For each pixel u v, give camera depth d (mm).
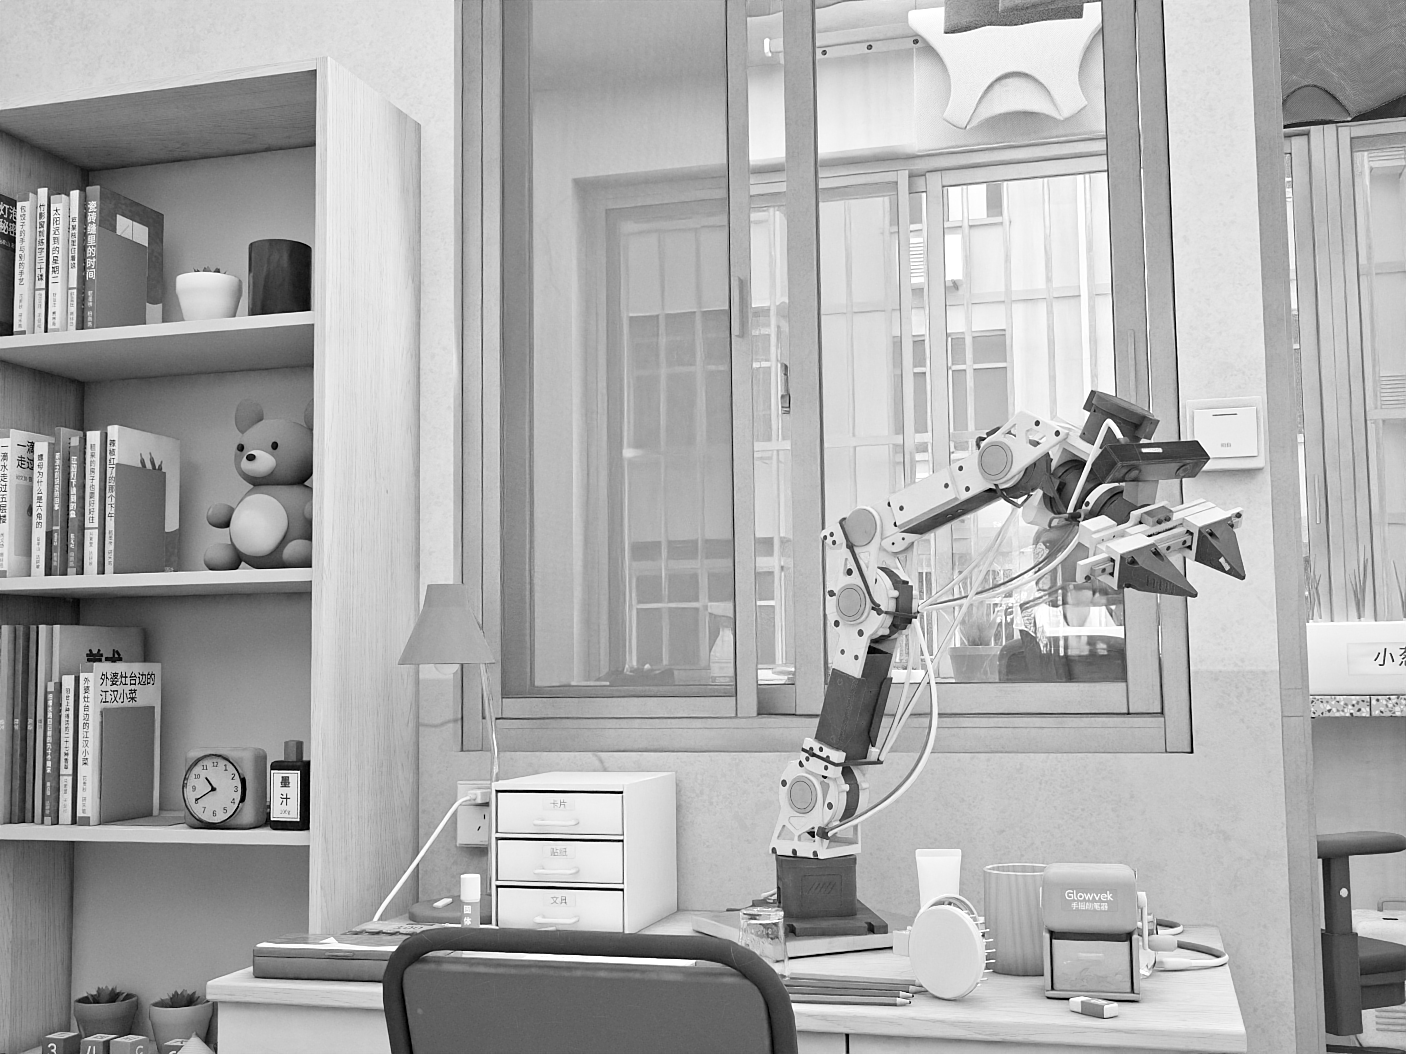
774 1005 1297
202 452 2272
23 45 2423
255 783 1952
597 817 1845
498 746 2052
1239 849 1851
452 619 1962
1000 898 1582
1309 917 1824
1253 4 1926
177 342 2062
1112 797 1895
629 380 2135
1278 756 1847
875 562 1736
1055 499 1590
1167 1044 1339
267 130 2195
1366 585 3718
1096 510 1552
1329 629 3443
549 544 2148
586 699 2108
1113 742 1923
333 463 1947
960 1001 1452
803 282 2113
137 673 2118
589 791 2045
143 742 2118
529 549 2154
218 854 2212
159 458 2165
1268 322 1891
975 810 1937
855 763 1776
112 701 2065
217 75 2013
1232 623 1873
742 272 2098
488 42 2228
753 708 2045
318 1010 1573
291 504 2012
